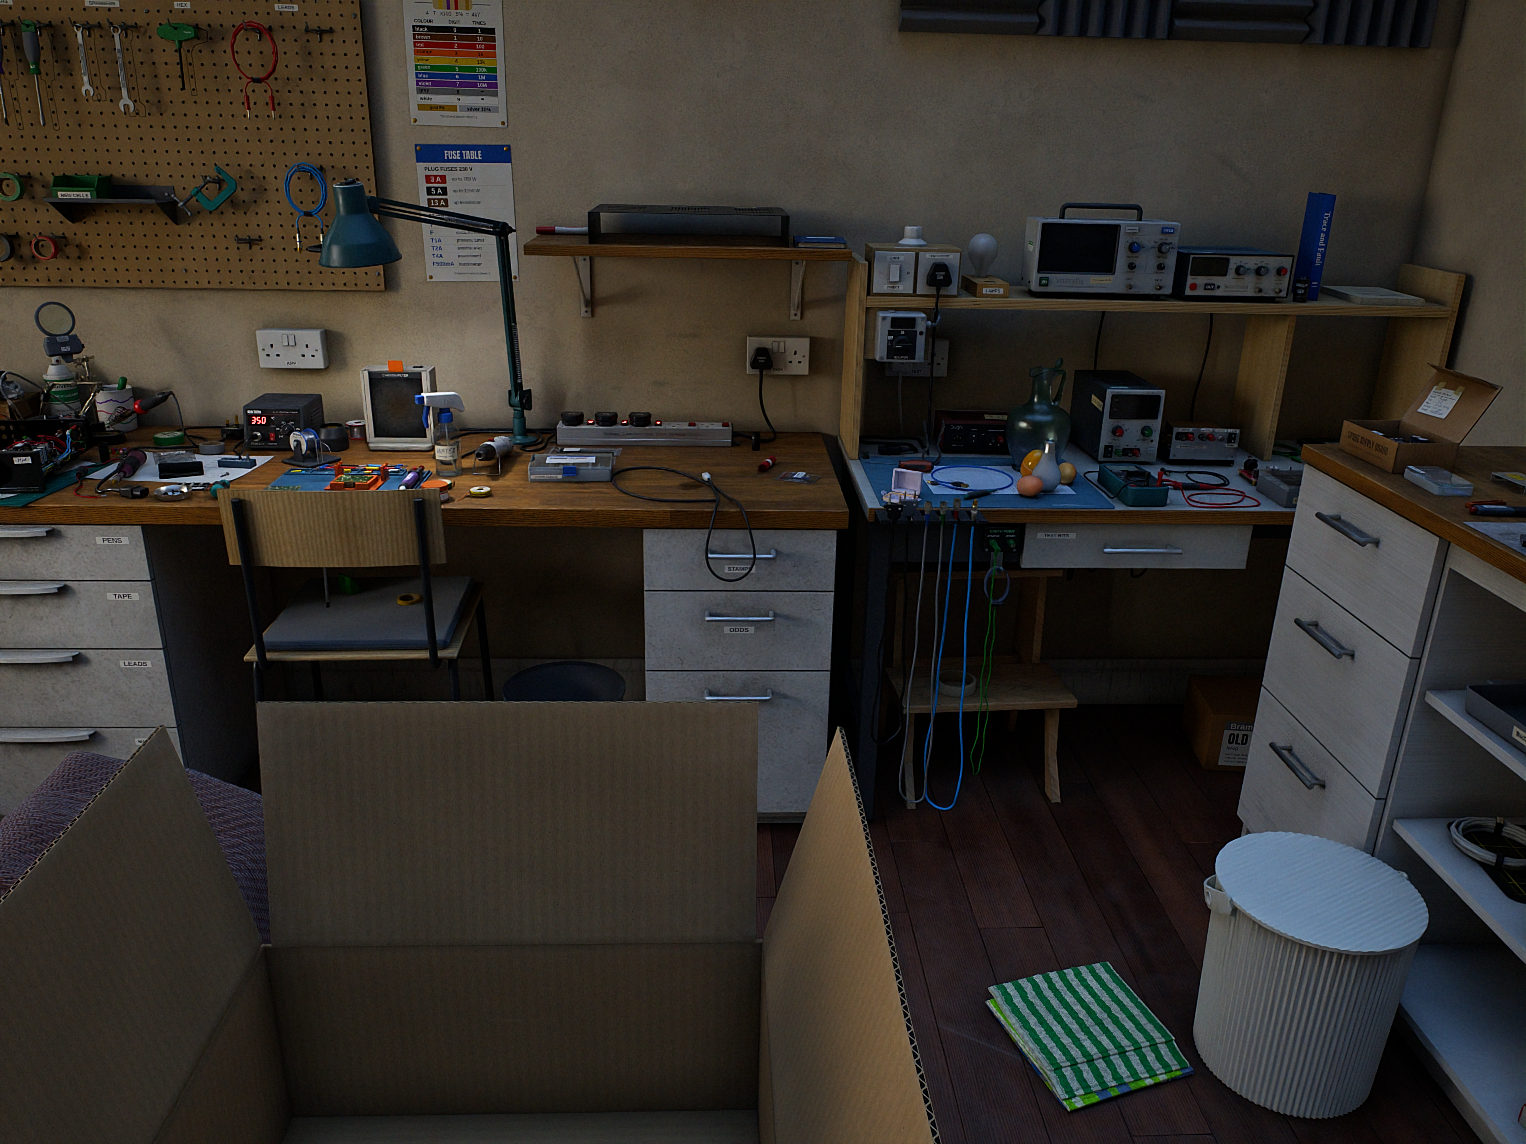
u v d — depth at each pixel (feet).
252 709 8.981
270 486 7.386
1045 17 8.191
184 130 8.227
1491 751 5.565
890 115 8.476
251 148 8.290
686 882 2.514
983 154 8.602
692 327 8.960
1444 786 6.301
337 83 8.164
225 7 7.960
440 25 8.125
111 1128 1.890
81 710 7.633
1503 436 7.966
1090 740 9.623
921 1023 6.503
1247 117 8.591
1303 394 9.371
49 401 8.684
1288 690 7.320
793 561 7.484
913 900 7.556
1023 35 8.323
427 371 8.307
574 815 2.479
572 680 8.581
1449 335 8.376
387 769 2.441
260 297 8.733
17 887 1.795
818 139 8.513
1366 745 6.446
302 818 2.449
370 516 7.024
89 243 8.469
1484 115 8.166
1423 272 8.627
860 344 8.209
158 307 8.725
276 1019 2.560
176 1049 2.104
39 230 8.420
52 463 7.527
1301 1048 5.775
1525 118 7.751
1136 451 8.451
